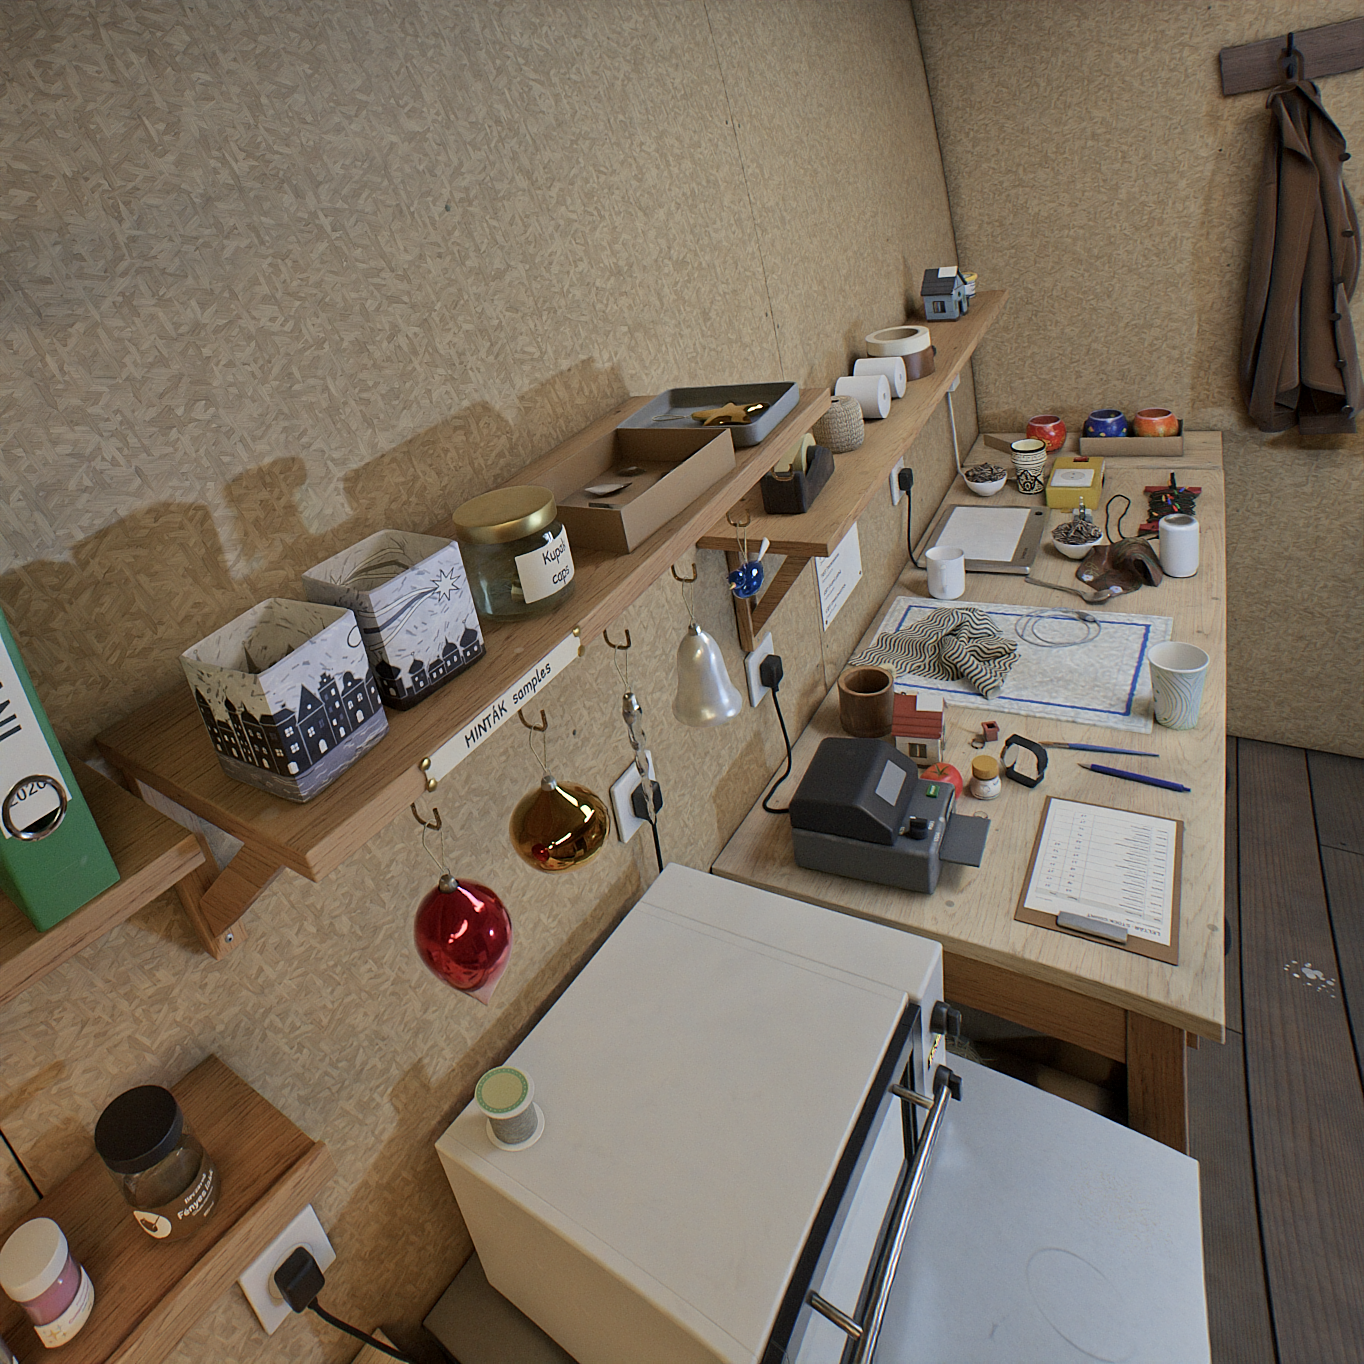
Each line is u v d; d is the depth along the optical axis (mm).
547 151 969
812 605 1444
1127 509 1703
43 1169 554
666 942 914
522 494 629
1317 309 1577
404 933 798
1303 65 1530
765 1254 587
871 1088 690
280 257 725
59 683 590
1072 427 2132
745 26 1344
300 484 733
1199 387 1887
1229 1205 1233
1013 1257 714
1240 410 1839
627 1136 710
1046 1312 677
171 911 638
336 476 759
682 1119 710
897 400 1408
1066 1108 810
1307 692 1902
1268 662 1942
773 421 809
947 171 2159
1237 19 1621
